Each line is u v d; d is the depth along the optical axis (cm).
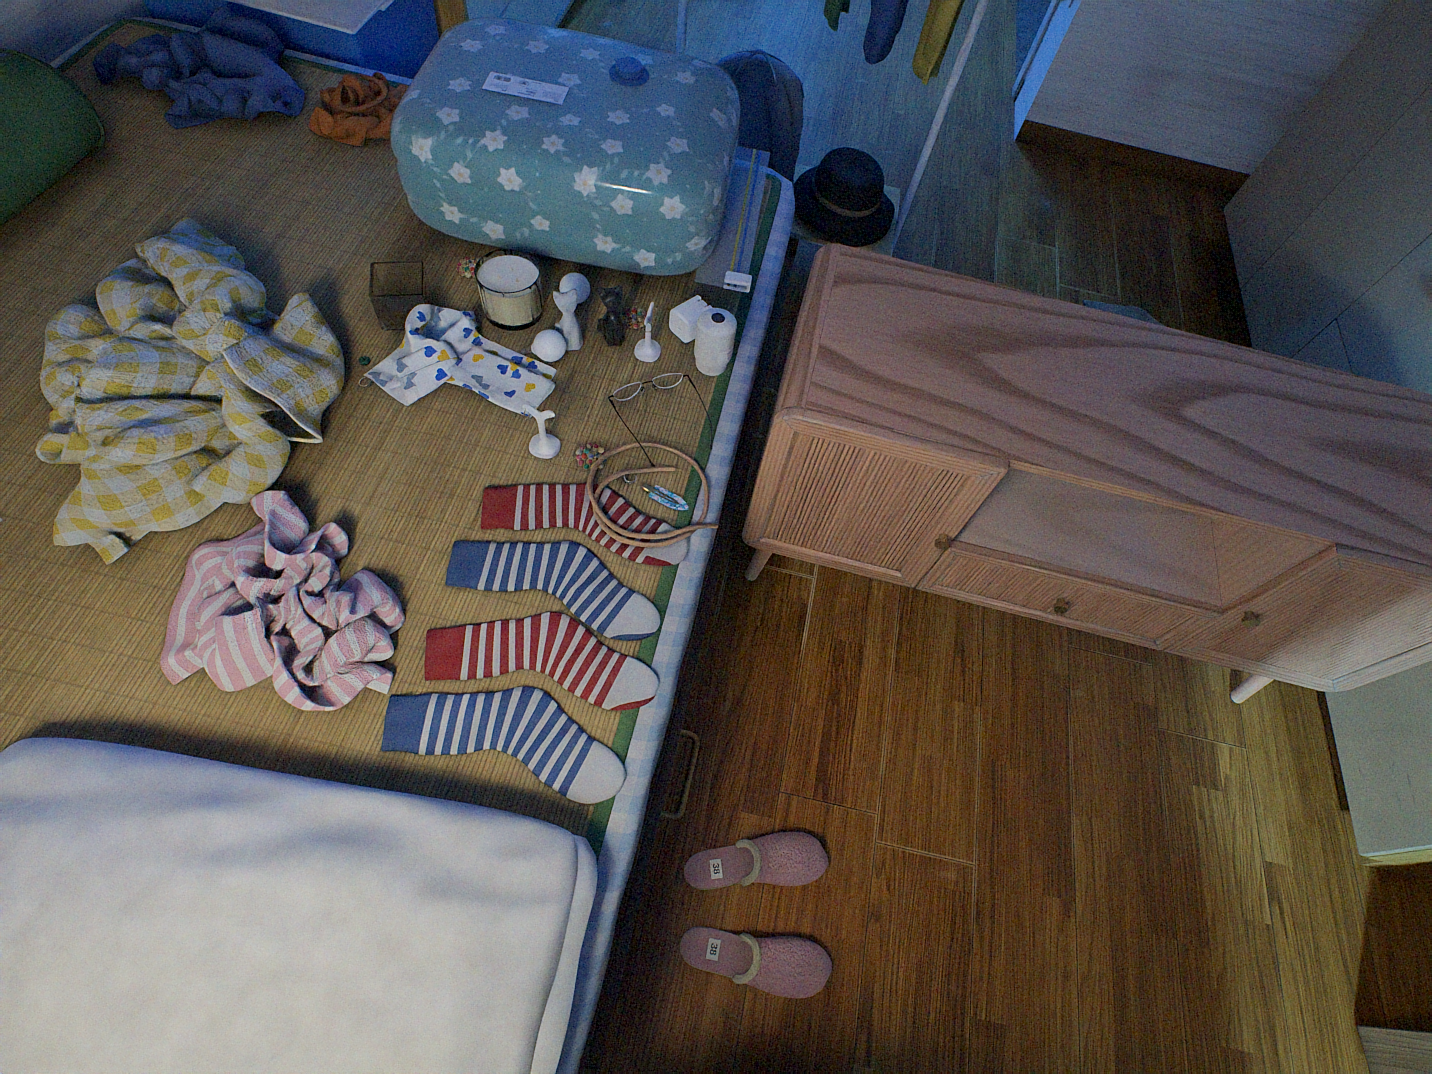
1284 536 122.4
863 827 143.9
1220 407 123.0
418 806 82.0
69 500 95.0
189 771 80.5
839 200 195.2
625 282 136.6
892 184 244.4
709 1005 126.4
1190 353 128.5
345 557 103.7
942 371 118.9
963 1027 129.6
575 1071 81.4
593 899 82.9
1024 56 295.9
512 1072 72.0
